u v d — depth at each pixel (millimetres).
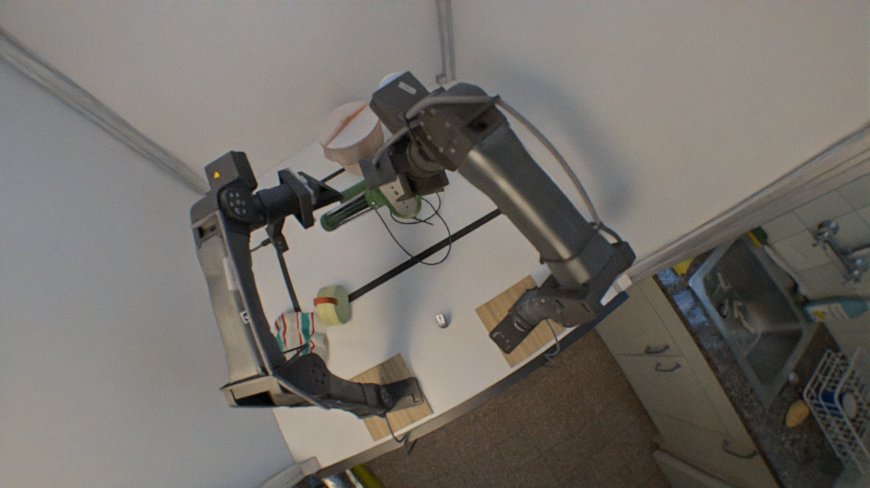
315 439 607
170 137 609
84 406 225
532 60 598
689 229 436
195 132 654
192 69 512
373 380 649
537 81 633
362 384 486
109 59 363
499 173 231
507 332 653
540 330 655
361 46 751
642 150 462
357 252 792
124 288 383
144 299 423
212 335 583
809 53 148
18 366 168
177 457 318
